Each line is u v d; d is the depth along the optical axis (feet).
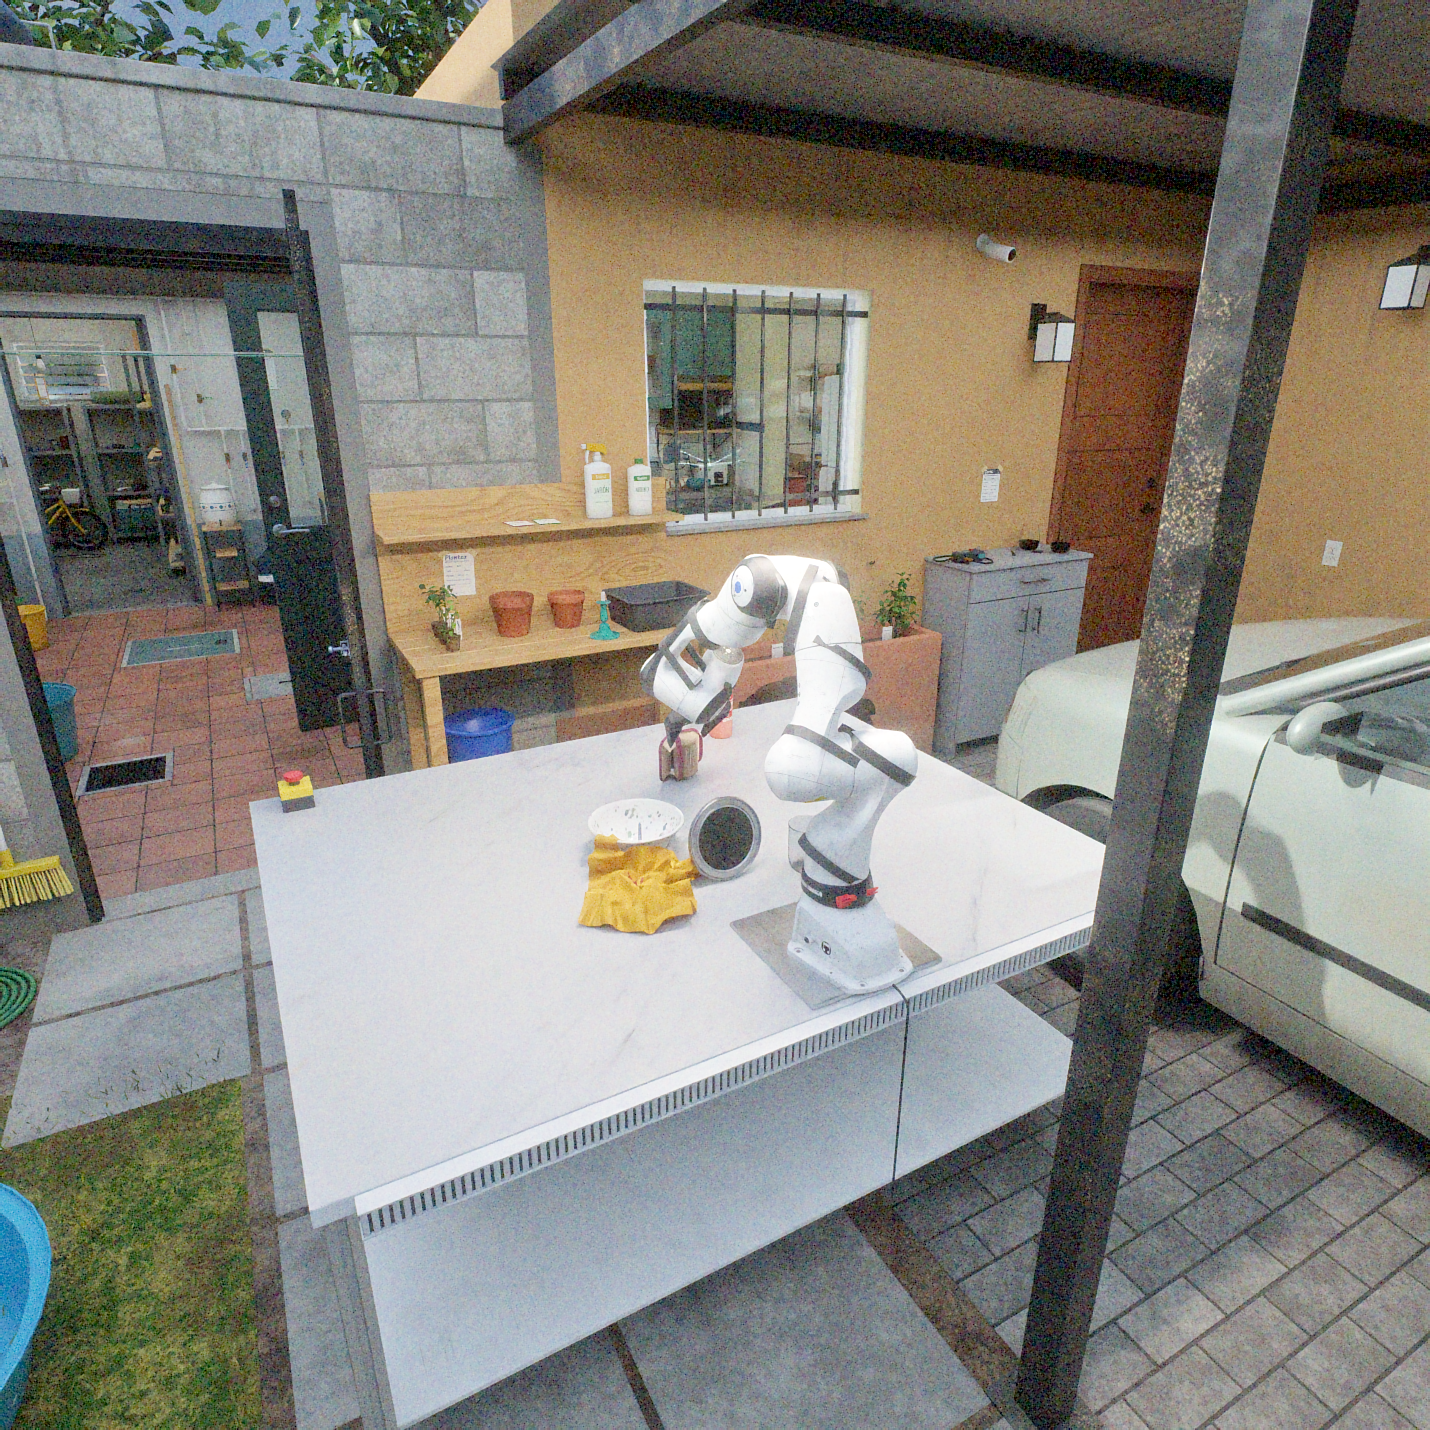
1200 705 3.588
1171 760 3.611
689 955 5.165
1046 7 7.217
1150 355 15.193
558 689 11.505
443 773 7.524
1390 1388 5.283
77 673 17.924
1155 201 13.726
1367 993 6.249
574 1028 4.588
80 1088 7.486
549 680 11.398
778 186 10.862
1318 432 13.819
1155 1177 6.666
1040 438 14.087
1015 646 13.750
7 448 20.572
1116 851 3.916
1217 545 3.328
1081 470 15.249
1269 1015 6.999
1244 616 15.311
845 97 9.822
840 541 12.881
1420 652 5.910
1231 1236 6.214
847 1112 6.246
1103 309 14.369
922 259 12.110
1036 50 7.961
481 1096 4.156
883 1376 5.334
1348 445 13.486
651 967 5.061
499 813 6.838
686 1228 5.398
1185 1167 6.750
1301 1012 6.768
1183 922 7.550
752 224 10.853
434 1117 4.039
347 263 9.008
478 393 9.955
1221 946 7.200
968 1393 5.245
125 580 26.007
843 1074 6.586
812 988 4.835
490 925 5.447
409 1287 5.050
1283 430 14.262
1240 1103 7.344
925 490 13.326
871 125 10.856
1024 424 13.845
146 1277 5.925
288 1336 5.559
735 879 5.943
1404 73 8.733
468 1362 4.667
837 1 7.002
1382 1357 5.448
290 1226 6.271
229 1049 7.917
